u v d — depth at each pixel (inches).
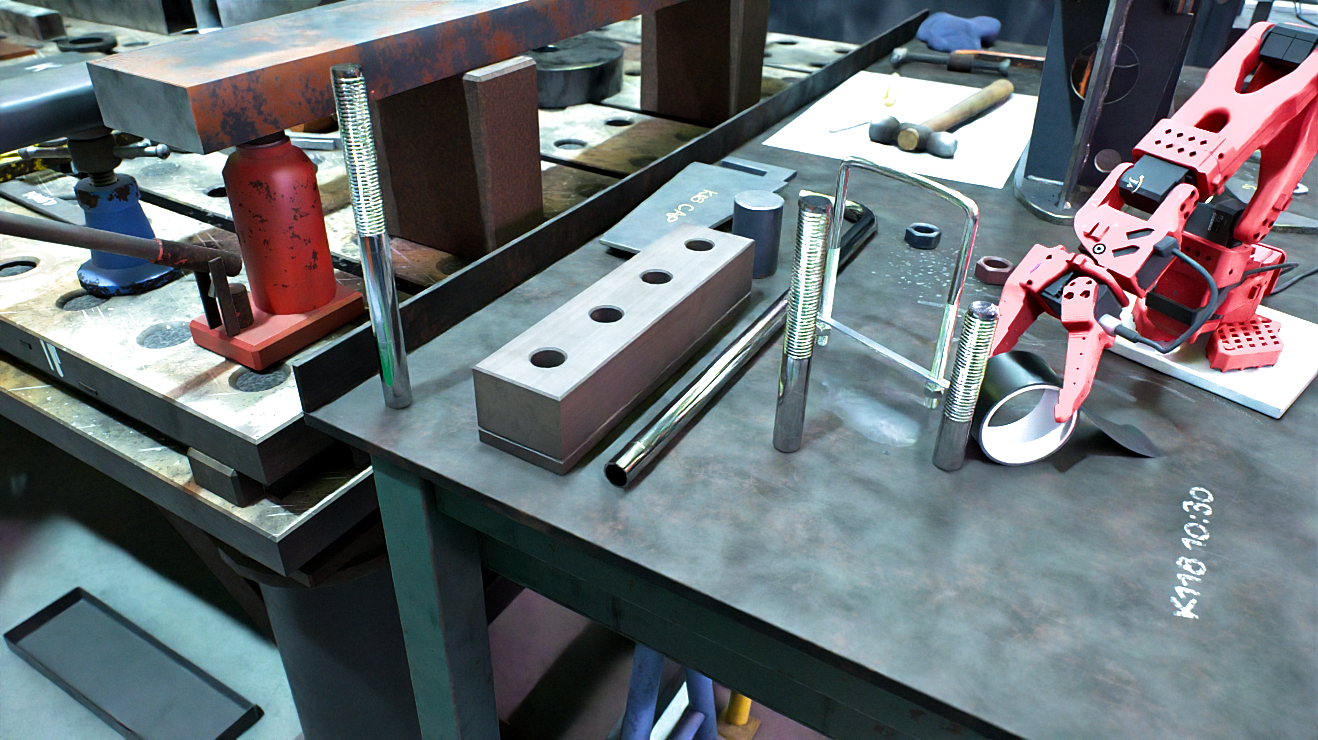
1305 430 25.67
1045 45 71.52
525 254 32.13
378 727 45.66
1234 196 40.26
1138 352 28.38
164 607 62.30
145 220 35.32
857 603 19.81
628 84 61.51
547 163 48.22
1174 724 17.38
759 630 19.56
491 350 28.38
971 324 21.54
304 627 41.43
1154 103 37.25
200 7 70.47
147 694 56.17
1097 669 18.44
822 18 79.86
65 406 34.36
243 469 28.60
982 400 23.26
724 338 29.31
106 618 61.18
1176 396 27.01
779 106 48.28
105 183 33.97
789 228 36.85
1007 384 22.90
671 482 23.15
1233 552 21.42
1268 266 27.27
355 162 21.74
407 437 24.50
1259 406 26.28
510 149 36.03
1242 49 23.79
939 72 58.32
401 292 35.62
